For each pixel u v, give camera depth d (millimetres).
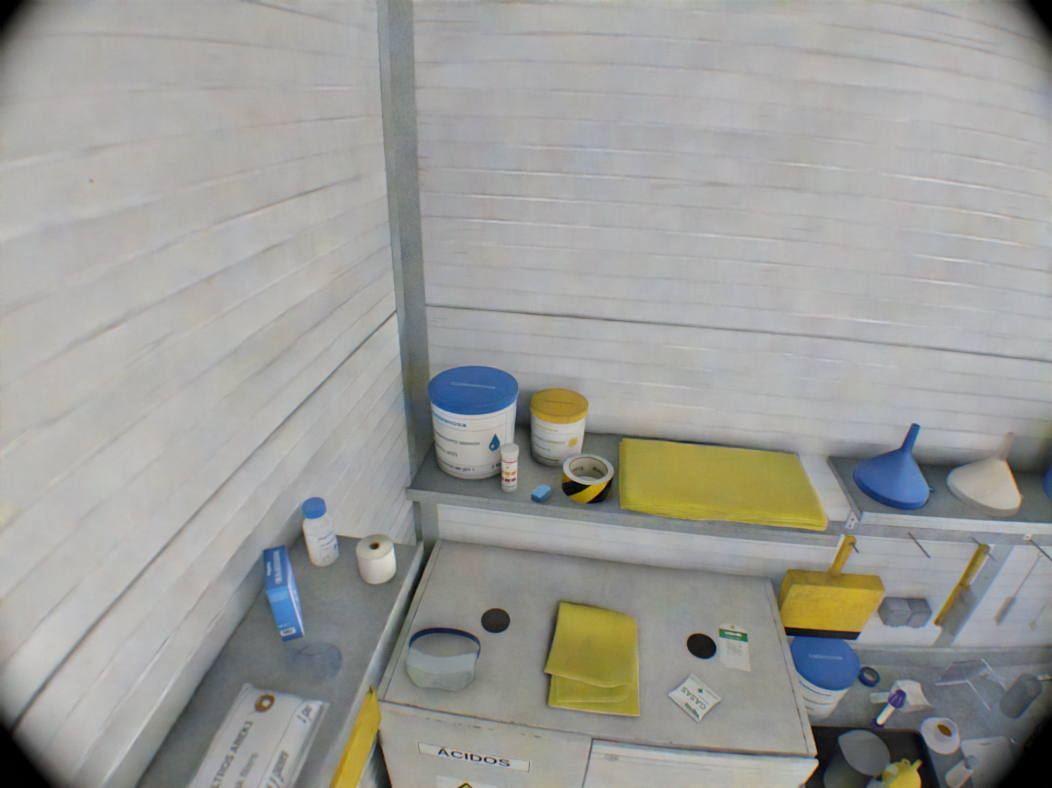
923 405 1170
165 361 535
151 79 465
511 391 1120
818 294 1095
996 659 1489
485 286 1192
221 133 580
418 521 1514
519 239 1134
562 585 1425
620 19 923
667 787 1106
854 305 1094
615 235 1102
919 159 947
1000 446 1078
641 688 1166
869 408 1193
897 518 1060
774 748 1035
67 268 408
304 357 821
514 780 1174
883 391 1169
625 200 1068
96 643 456
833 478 1290
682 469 1159
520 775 1158
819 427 1233
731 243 1076
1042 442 1163
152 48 459
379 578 769
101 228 438
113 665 477
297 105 722
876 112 925
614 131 1013
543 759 1109
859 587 1312
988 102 878
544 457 1192
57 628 412
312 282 823
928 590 1413
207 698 597
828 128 952
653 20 916
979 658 1494
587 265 1139
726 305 1136
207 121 552
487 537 1538
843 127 947
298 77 714
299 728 546
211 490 626
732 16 893
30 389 384
